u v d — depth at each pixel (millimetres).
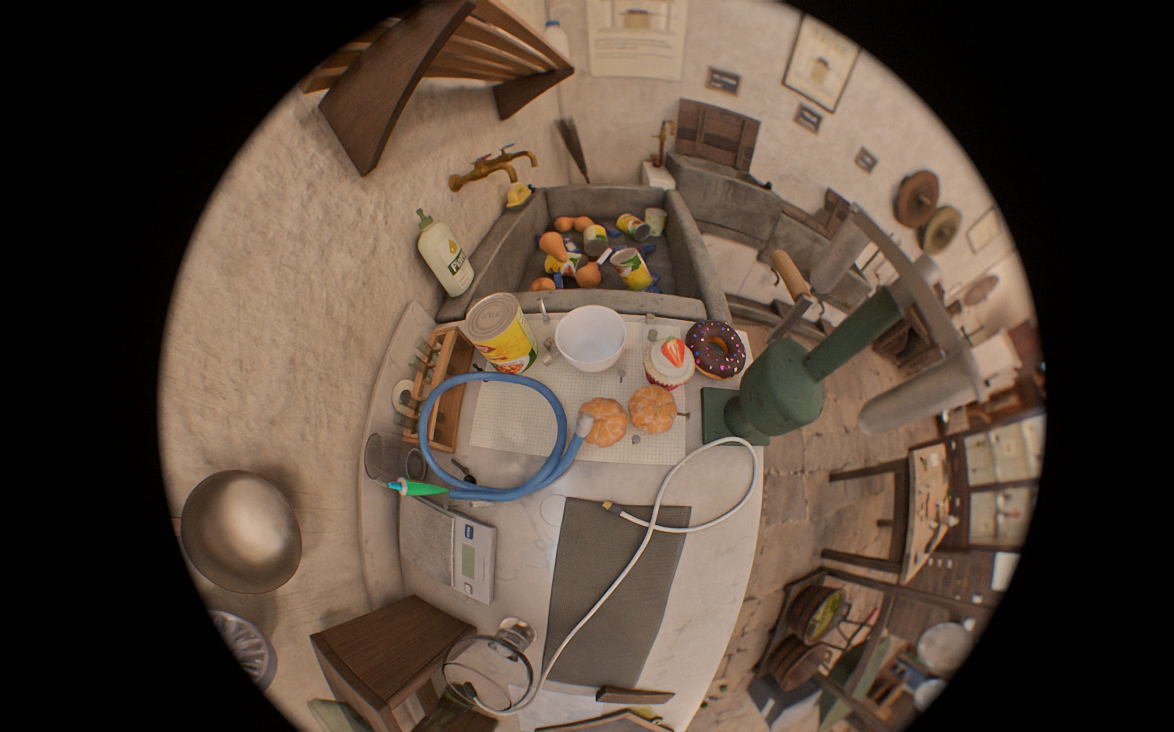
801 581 754
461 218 363
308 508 95
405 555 227
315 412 131
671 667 183
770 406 178
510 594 242
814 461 1079
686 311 369
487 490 278
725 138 509
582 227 675
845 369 1277
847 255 70
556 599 240
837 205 522
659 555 257
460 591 221
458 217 351
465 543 248
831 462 1059
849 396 1199
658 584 243
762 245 909
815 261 814
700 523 269
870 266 802
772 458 1115
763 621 754
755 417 207
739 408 267
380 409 259
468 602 231
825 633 376
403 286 278
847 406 1172
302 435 106
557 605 236
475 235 449
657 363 280
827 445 1100
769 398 176
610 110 503
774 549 938
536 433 314
